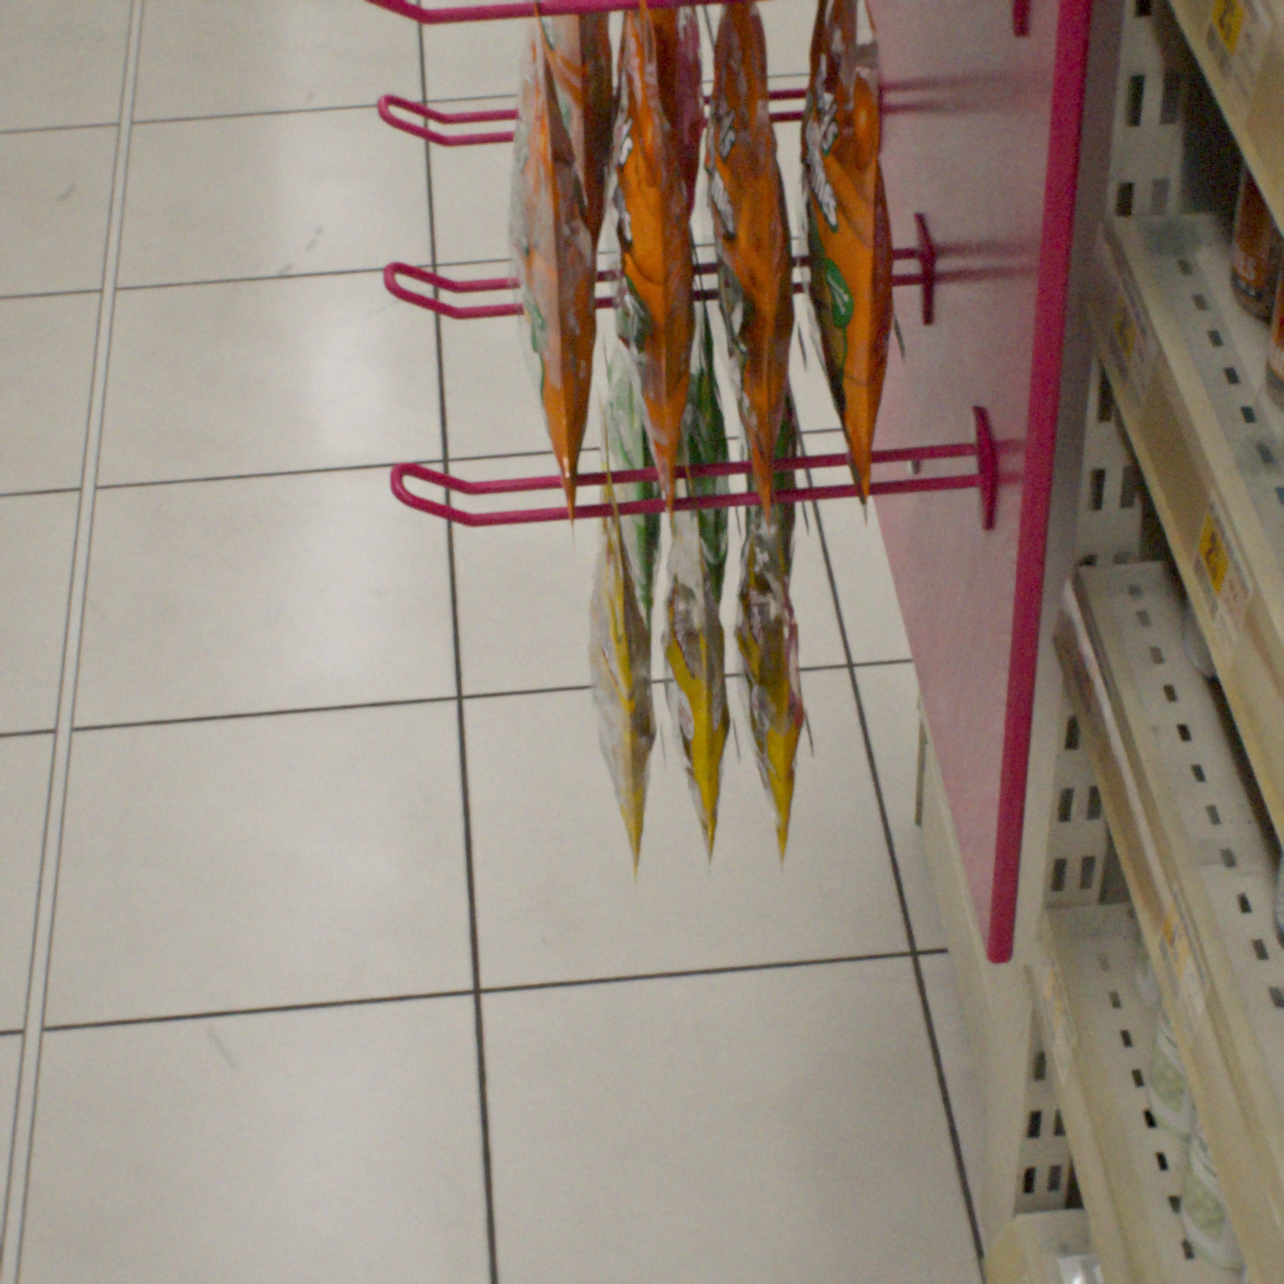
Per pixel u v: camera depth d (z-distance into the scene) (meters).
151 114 2.785
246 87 2.821
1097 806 1.420
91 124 2.774
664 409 1.065
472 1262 1.714
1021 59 1.035
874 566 2.212
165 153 2.727
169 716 2.103
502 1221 1.737
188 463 2.343
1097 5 1.144
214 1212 1.749
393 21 2.916
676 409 1.074
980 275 1.156
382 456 2.342
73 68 2.861
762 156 0.997
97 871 1.980
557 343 1.039
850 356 1.067
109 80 2.840
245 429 2.377
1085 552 1.281
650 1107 1.802
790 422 1.303
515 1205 1.746
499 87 2.805
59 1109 1.816
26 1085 1.832
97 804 2.032
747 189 1.026
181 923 1.939
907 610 1.447
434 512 1.157
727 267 1.056
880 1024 1.849
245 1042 1.855
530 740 2.070
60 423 2.392
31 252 2.599
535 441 2.352
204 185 2.680
